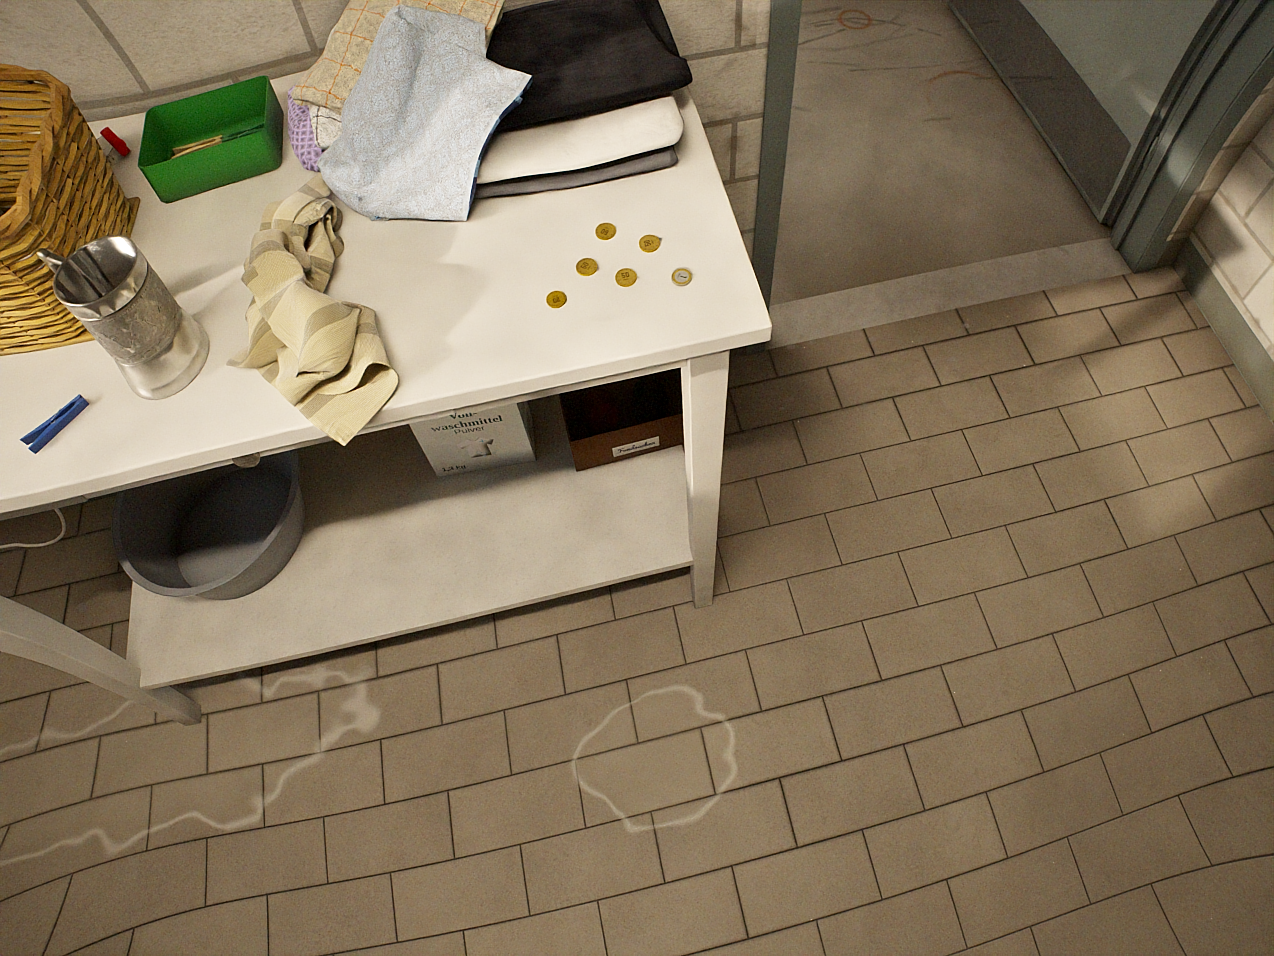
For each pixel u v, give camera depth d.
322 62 0.932
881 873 1.346
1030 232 2.044
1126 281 1.958
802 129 2.258
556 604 1.601
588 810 1.414
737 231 0.895
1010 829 1.368
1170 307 1.916
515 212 0.921
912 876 1.341
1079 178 2.085
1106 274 1.970
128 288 0.712
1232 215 1.741
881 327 1.909
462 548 1.425
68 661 1.160
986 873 1.335
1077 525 1.644
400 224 0.918
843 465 1.732
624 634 1.566
